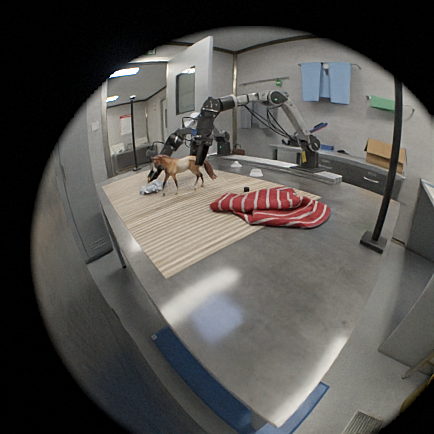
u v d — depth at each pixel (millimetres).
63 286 229
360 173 1343
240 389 167
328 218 494
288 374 181
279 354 203
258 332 229
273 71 1796
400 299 1155
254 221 443
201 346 209
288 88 1833
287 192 587
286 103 630
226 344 214
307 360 194
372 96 1187
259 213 456
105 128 1365
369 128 1498
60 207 391
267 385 171
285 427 576
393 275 1380
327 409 630
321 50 1253
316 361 192
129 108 3922
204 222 464
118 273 1384
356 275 312
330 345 208
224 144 1171
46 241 205
